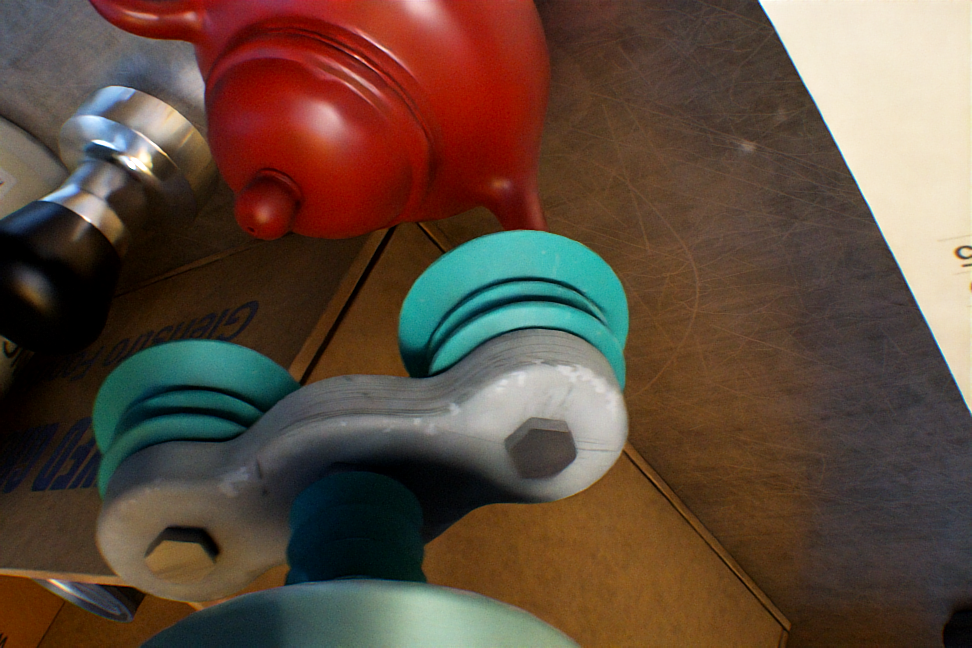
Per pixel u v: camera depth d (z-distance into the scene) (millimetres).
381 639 77
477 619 81
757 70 253
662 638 401
